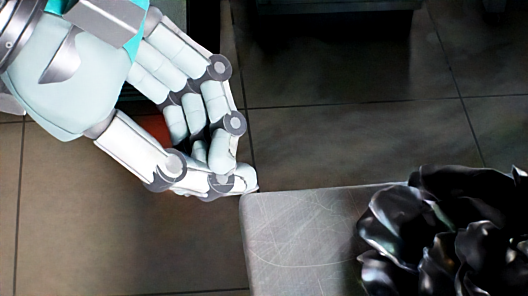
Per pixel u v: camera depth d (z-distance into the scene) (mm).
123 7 467
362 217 655
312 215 771
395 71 1990
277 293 719
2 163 1790
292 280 728
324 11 2008
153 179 511
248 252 748
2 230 1684
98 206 1728
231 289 1616
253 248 748
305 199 782
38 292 1598
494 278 647
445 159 1828
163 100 550
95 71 479
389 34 2069
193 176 519
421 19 2107
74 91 480
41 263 1639
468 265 646
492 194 751
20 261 1640
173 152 514
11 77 483
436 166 724
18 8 466
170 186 514
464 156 1835
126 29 466
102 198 1741
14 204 1725
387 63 2006
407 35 2068
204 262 1652
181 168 513
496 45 2057
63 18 476
